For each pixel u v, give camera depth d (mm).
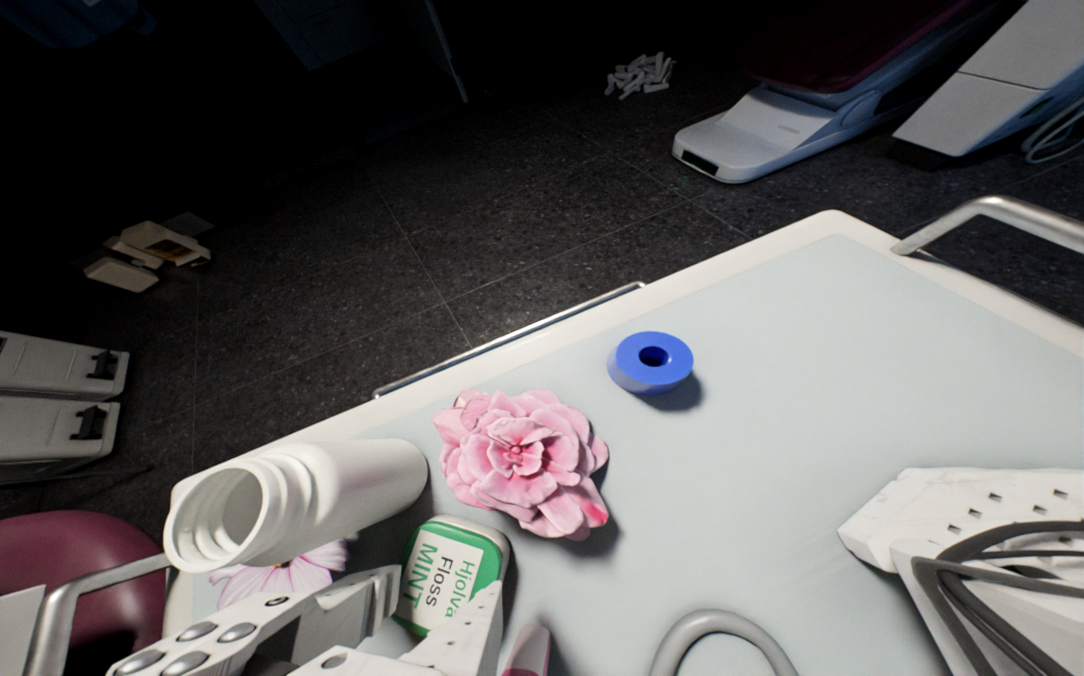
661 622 120
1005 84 905
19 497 1181
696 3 2023
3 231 1568
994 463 124
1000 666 71
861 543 111
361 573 119
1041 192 1045
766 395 152
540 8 1751
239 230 1915
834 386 148
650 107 1716
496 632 90
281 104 1697
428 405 184
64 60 1307
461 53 1793
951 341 148
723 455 143
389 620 137
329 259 1605
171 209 1780
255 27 1416
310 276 1568
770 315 170
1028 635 65
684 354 144
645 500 140
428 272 1420
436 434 174
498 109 2031
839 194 1197
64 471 1213
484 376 188
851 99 1123
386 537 153
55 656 120
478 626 81
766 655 107
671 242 1239
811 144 1224
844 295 168
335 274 1538
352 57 2920
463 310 1273
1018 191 1063
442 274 1397
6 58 1251
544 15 1786
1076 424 125
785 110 1227
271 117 1730
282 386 1262
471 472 117
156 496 1127
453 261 1424
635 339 152
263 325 1459
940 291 160
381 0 2629
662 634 118
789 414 146
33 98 1364
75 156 1441
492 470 119
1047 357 137
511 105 2024
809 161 1307
